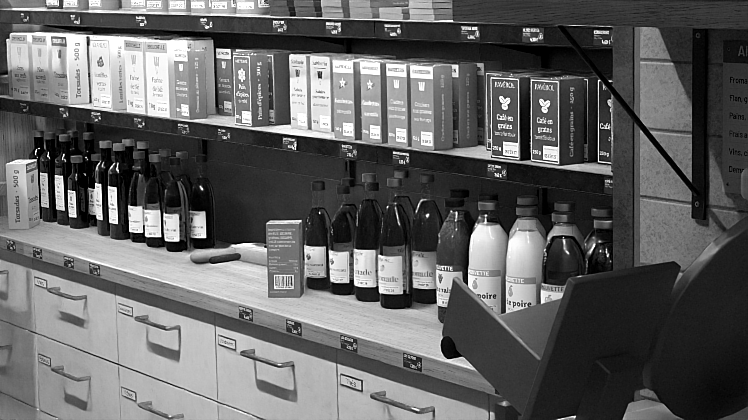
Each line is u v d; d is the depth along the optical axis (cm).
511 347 194.7
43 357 484.5
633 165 257.0
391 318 370.0
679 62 246.5
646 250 255.6
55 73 493.1
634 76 255.0
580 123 323.3
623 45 255.9
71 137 520.8
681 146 247.8
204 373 410.7
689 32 244.3
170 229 457.9
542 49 359.0
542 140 324.9
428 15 350.8
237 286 410.2
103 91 468.3
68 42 484.7
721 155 241.7
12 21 507.2
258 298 395.0
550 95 321.8
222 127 415.1
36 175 513.9
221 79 442.2
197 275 425.7
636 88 254.9
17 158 539.4
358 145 369.6
